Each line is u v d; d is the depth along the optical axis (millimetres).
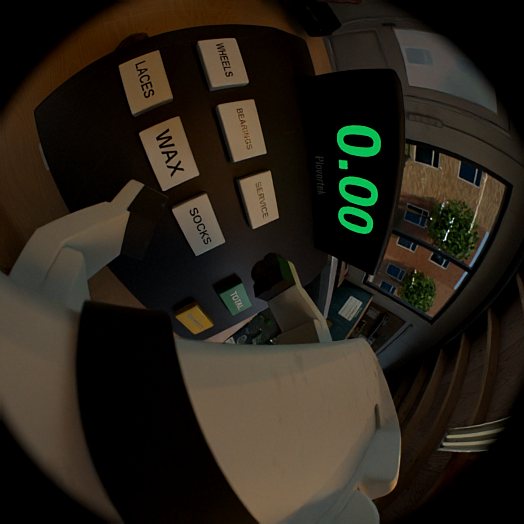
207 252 136
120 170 73
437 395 875
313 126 101
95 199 73
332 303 2633
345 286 2799
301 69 74
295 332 69
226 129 83
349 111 72
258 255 163
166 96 55
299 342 65
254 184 113
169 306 148
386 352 2832
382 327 2618
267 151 109
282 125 100
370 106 59
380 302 2435
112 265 101
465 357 717
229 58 51
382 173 85
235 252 149
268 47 53
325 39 559
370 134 73
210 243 125
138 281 119
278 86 79
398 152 67
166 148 75
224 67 54
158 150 73
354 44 447
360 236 133
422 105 517
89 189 67
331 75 58
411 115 674
